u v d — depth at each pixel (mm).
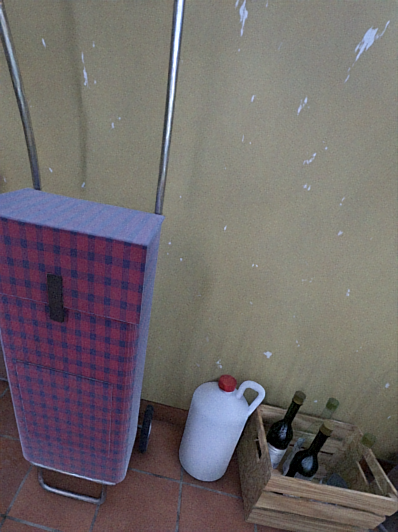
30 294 543
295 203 727
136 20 645
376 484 898
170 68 525
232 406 883
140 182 756
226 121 672
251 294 872
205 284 880
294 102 655
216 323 942
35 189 646
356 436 1015
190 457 1003
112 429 724
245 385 871
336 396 1012
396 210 726
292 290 844
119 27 651
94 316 560
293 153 684
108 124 706
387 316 842
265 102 656
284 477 817
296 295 850
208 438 917
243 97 656
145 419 984
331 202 720
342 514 876
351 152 683
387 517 983
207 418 883
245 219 764
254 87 650
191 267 859
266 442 900
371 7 626
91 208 590
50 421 738
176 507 952
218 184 730
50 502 902
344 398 1011
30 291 539
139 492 969
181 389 1110
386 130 674
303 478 887
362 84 651
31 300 562
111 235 476
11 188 818
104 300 526
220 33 634
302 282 826
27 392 695
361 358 920
